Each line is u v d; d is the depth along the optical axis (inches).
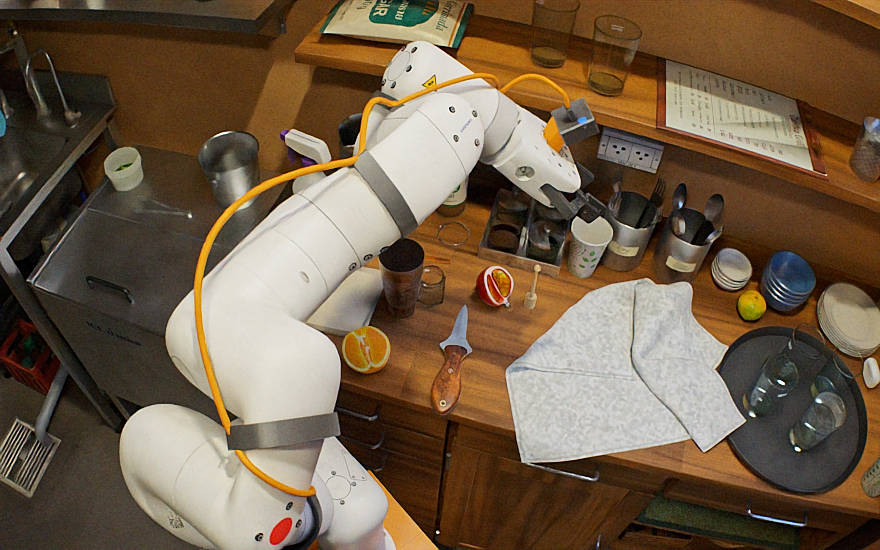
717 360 44.96
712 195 46.11
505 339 46.07
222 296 18.71
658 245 48.83
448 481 53.23
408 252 44.84
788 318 47.63
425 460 51.21
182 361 18.48
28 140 60.72
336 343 45.54
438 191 21.48
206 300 18.65
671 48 40.70
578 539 56.27
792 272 47.70
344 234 20.83
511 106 26.60
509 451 45.61
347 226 20.78
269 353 17.14
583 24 41.69
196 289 17.07
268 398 16.96
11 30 51.53
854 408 42.25
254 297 18.96
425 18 39.09
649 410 42.50
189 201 59.26
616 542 59.25
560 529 55.43
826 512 40.01
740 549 58.10
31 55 49.80
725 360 44.86
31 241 56.50
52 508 70.54
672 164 48.07
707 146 36.06
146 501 20.56
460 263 50.16
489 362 44.90
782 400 42.86
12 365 76.14
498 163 27.48
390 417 47.06
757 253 49.84
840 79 37.00
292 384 17.23
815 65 37.12
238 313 18.25
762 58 38.50
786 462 39.81
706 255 51.43
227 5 41.40
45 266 54.64
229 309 18.37
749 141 35.83
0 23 56.71
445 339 45.96
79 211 58.47
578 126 27.06
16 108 62.03
